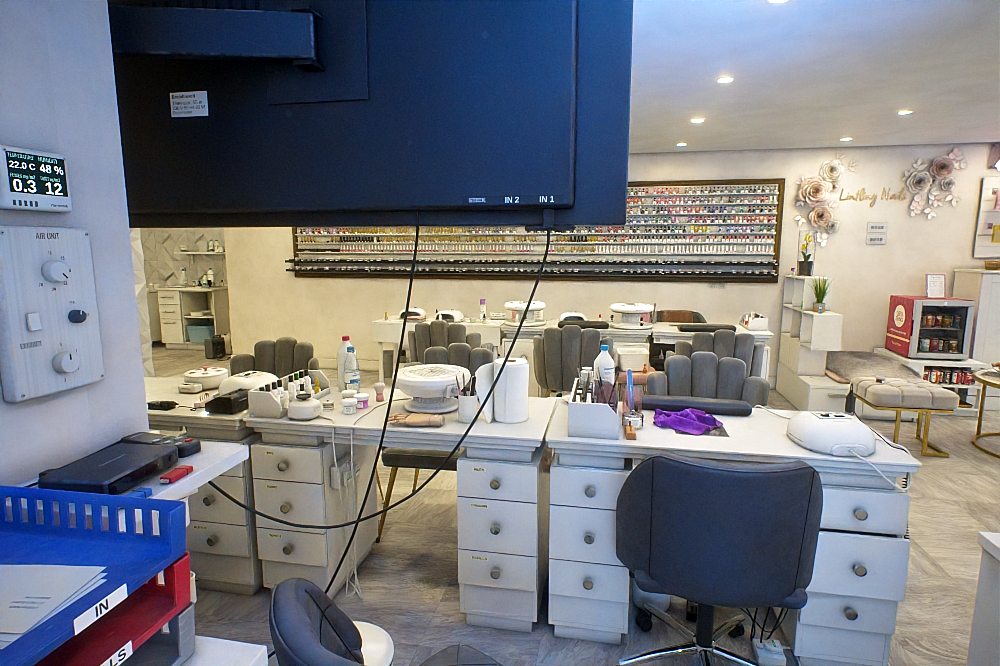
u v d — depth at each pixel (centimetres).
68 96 91.4
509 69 105.0
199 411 217.9
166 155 121.3
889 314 507.7
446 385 208.5
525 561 196.2
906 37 242.1
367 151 112.6
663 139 473.7
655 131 440.7
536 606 200.2
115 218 100.7
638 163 545.0
